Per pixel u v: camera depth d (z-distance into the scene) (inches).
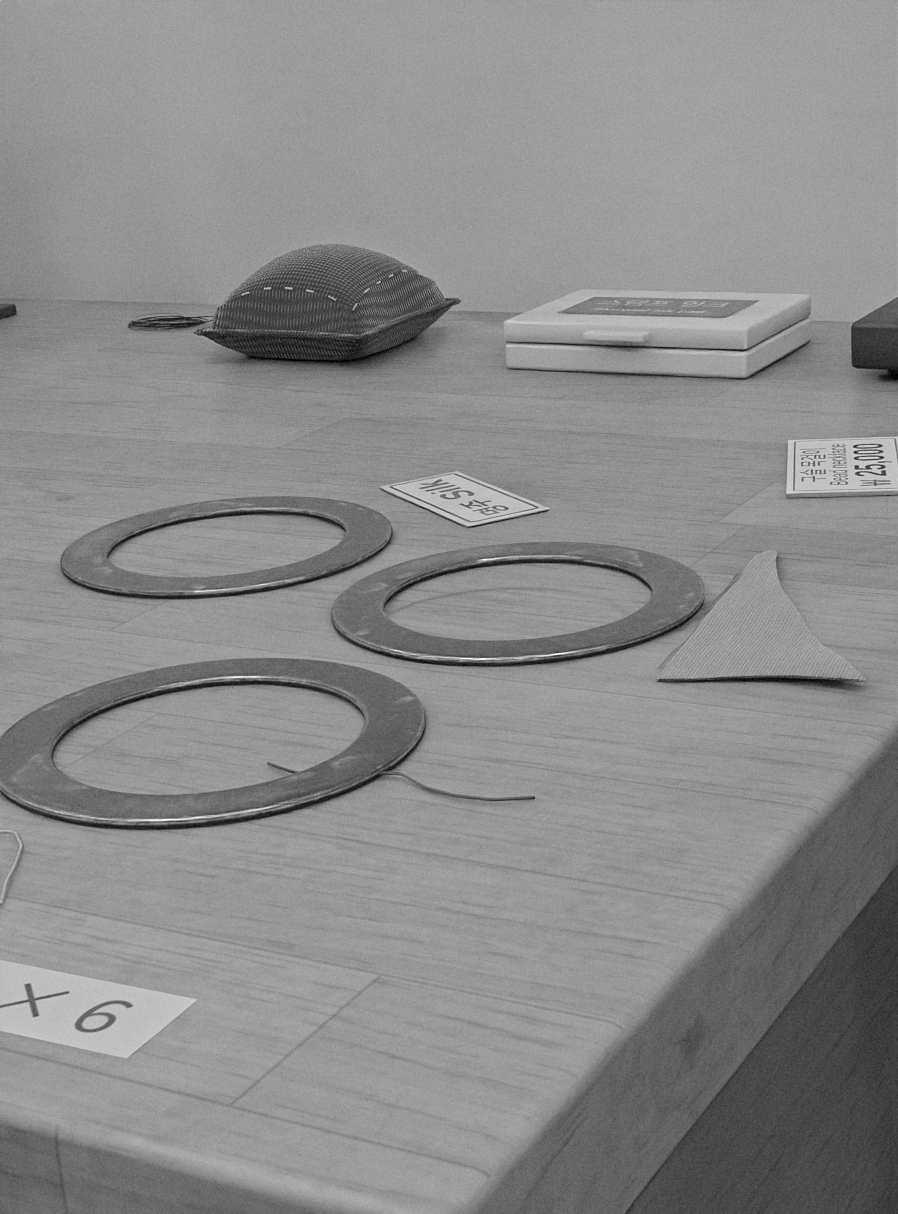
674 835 14.84
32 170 39.50
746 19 31.89
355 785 16.03
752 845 14.59
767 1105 16.87
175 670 18.70
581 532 22.22
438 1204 10.78
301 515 23.67
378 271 32.15
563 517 22.82
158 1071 12.25
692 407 27.33
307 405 29.13
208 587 21.01
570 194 34.20
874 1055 19.30
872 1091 19.34
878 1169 19.74
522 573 20.99
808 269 32.60
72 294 39.93
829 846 15.29
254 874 14.73
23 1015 12.97
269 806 15.65
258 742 17.12
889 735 16.41
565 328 29.75
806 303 30.34
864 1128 19.23
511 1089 11.79
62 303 39.03
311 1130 11.53
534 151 34.29
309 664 18.59
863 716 16.71
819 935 15.27
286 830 15.41
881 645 18.24
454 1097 11.75
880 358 27.81
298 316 31.71
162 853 15.18
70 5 37.93
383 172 35.79
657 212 33.55
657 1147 12.94
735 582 20.12
